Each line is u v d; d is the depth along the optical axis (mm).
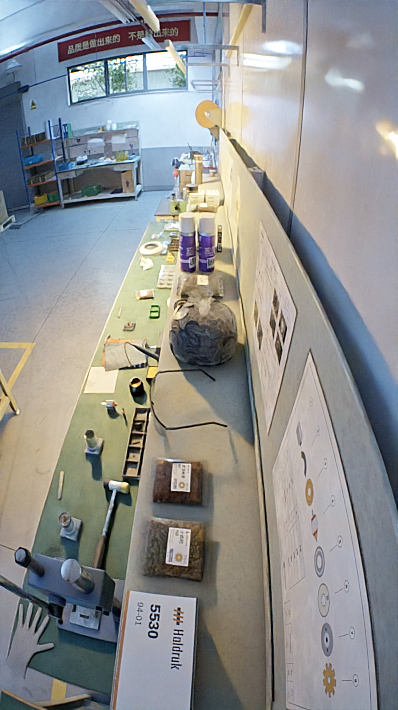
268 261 497
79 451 1093
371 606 131
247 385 731
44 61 4680
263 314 545
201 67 4917
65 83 5076
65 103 5372
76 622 660
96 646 638
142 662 297
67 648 623
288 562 308
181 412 679
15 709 459
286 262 385
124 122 5693
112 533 882
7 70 3425
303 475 292
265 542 452
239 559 457
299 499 297
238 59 1135
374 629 121
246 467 580
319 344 268
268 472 461
